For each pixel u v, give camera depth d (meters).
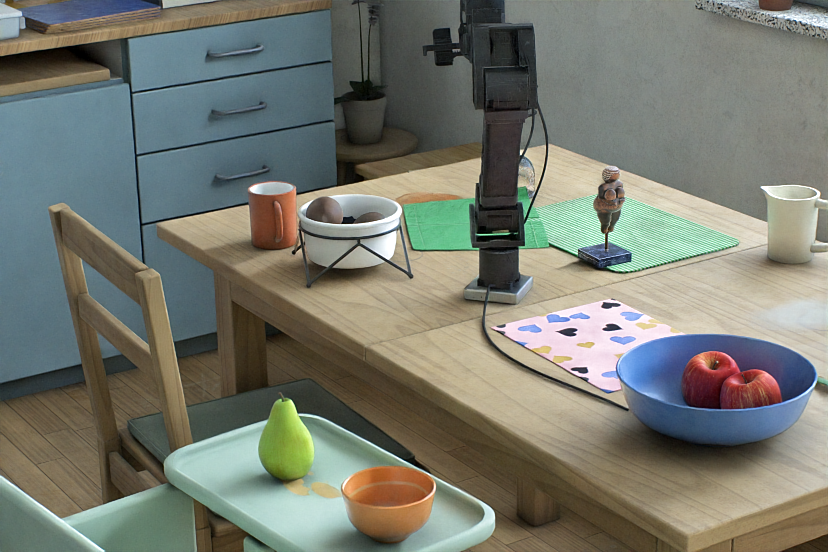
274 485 2.258
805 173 3.766
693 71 4.000
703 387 2.320
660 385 2.394
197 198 4.395
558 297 2.793
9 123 4.084
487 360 2.558
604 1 4.215
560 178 3.375
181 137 4.326
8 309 4.209
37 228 4.191
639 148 4.214
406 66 5.008
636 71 4.167
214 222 3.171
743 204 3.948
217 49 4.312
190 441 2.682
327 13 4.446
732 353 2.408
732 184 3.965
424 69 4.932
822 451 2.259
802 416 2.358
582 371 2.510
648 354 2.391
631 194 3.273
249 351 3.194
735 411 2.183
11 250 4.172
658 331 2.643
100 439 3.047
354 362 2.806
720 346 2.412
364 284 2.860
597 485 2.192
